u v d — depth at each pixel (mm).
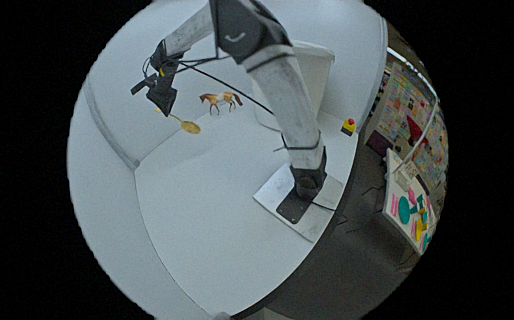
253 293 160
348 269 596
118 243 76
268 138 492
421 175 583
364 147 1655
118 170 257
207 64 469
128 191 272
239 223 291
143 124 386
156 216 284
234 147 467
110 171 194
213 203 328
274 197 319
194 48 350
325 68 283
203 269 199
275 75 116
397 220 289
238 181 374
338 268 646
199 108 612
